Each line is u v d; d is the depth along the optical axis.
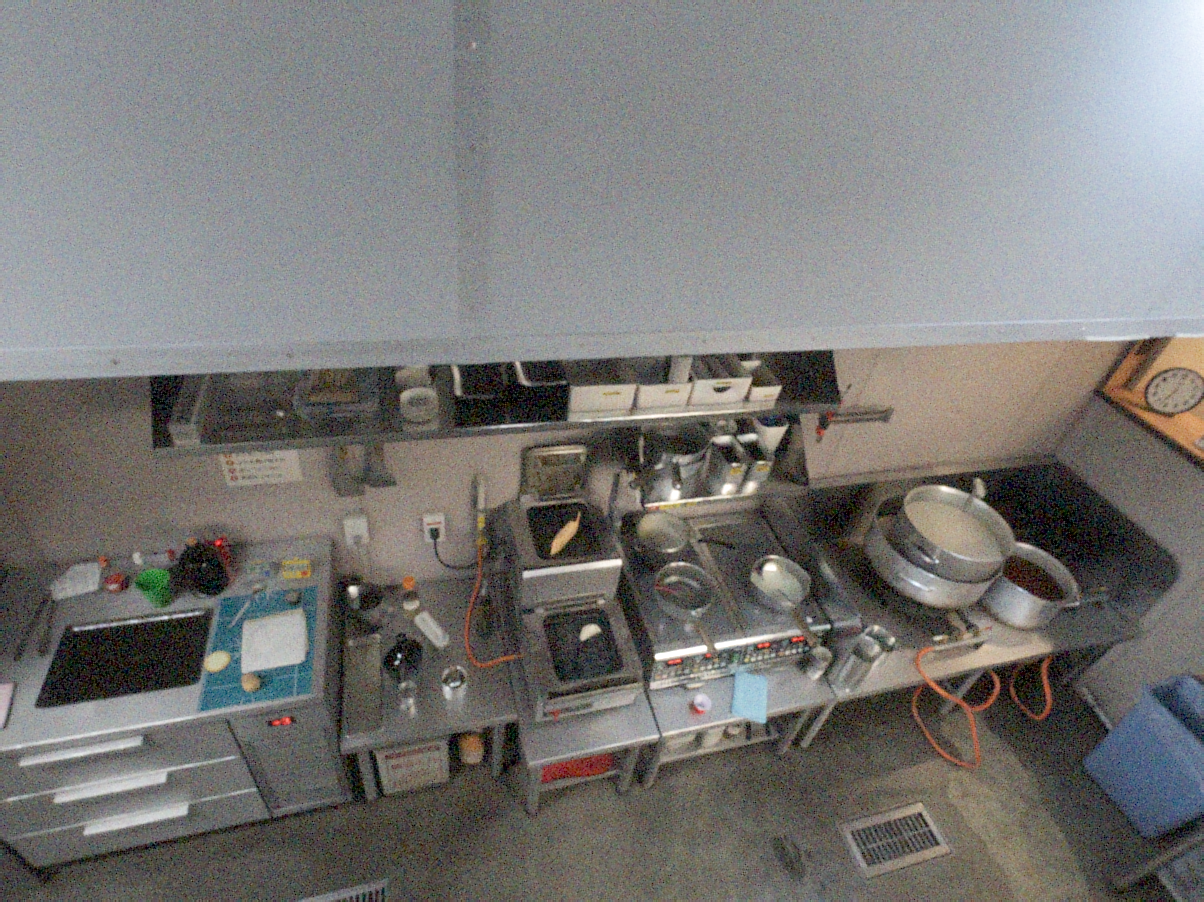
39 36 0.640
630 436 2.126
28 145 0.691
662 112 0.843
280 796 2.109
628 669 2.073
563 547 2.262
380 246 0.855
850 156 0.954
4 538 1.906
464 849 2.262
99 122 0.695
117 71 0.672
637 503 2.552
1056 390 2.814
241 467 1.966
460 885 2.178
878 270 1.101
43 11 0.629
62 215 0.739
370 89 0.741
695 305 1.047
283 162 0.764
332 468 2.059
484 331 0.974
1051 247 1.173
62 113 0.682
